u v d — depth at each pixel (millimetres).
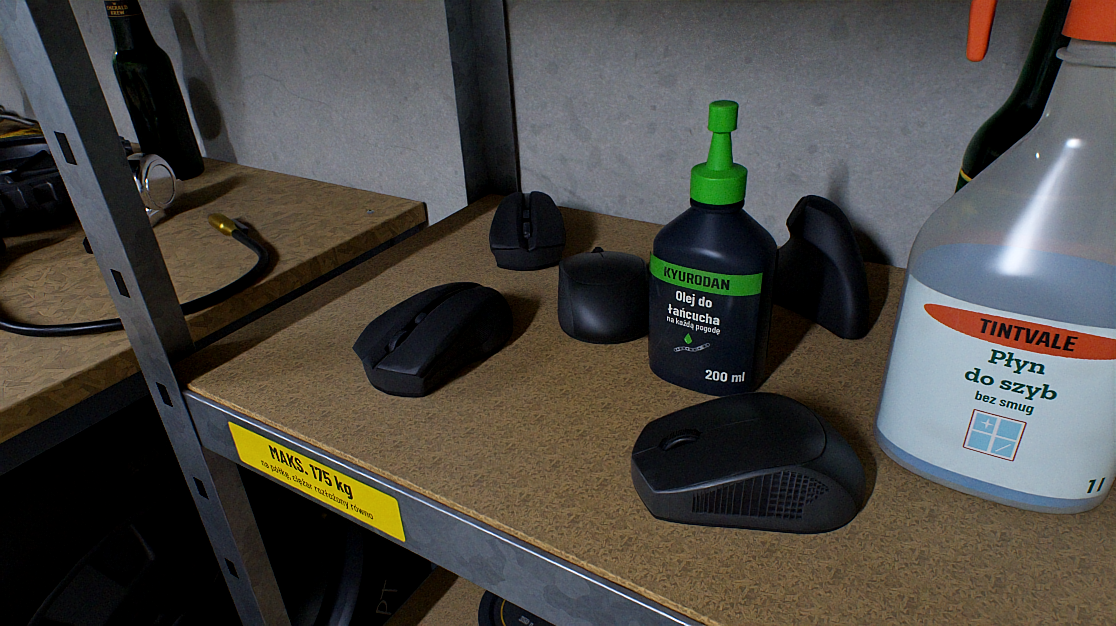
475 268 553
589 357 438
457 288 450
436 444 374
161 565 731
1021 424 297
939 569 293
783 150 540
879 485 334
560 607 320
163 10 855
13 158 873
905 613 276
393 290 527
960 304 290
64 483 594
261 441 405
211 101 885
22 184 724
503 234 542
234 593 540
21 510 573
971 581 287
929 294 300
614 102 596
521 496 338
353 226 710
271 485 867
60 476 592
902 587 286
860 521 316
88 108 386
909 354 318
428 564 1120
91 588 691
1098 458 295
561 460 359
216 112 890
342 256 682
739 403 335
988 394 298
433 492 344
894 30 468
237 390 426
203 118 909
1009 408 296
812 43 497
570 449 366
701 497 308
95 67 986
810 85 510
